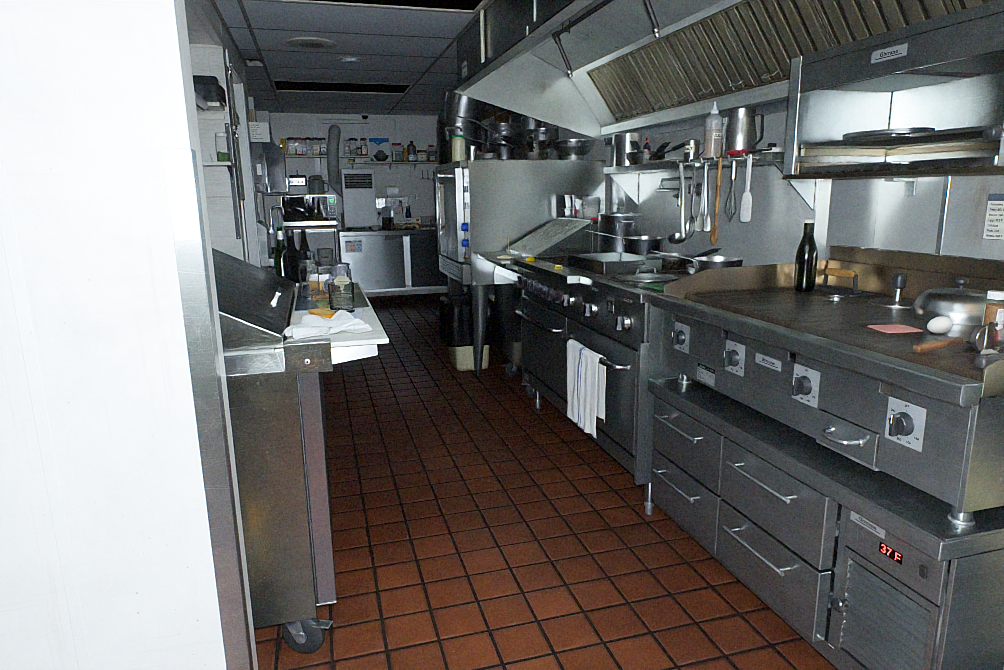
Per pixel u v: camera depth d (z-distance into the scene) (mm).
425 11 3544
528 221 4612
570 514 2693
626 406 2606
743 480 1916
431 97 6688
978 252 2117
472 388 4445
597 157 4884
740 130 2736
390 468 3171
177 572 1329
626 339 2603
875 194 2489
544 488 2930
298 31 3937
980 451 1277
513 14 3062
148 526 1295
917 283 2170
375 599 2145
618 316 2557
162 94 1154
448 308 4735
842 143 2001
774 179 2775
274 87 5934
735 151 2678
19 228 1135
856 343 1648
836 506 1609
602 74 4112
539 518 2662
